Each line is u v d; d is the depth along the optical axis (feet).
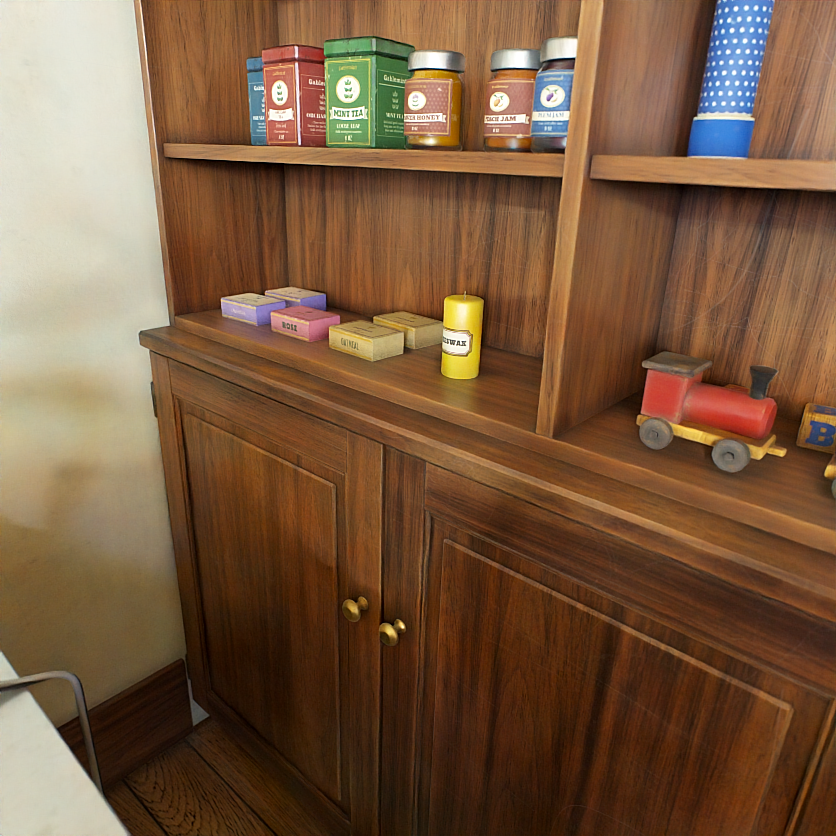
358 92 2.671
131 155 3.364
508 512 2.219
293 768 3.835
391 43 2.640
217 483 3.528
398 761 3.062
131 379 3.688
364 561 2.828
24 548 3.488
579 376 2.231
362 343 2.965
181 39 3.270
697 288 2.536
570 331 2.093
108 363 3.564
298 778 3.803
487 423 2.363
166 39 3.217
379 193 3.477
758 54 1.858
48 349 3.312
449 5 2.918
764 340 2.427
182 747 4.579
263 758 4.051
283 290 3.863
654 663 1.999
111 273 3.447
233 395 3.178
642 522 1.853
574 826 2.413
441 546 2.520
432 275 3.385
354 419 2.557
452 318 2.681
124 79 3.243
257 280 3.989
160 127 3.308
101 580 3.881
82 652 3.914
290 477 3.047
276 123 3.038
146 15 3.119
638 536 1.865
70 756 1.603
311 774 3.694
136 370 3.696
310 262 3.986
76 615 3.820
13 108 2.928
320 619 3.200
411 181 3.316
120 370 3.625
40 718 1.706
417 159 2.310
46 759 1.593
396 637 2.691
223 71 3.477
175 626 4.386
